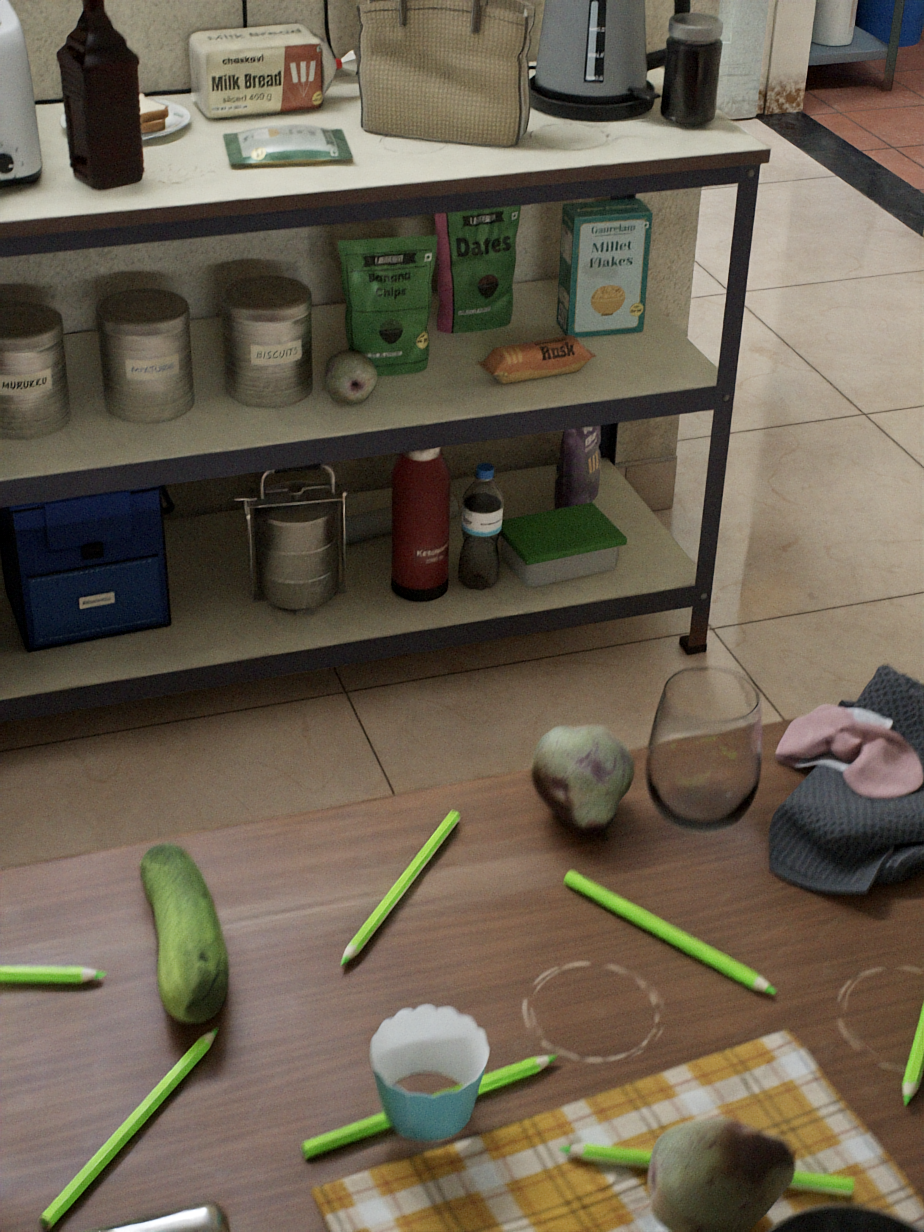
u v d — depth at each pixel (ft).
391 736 8.962
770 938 4.248
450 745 8.913
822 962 4.186
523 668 9.467
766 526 10.721
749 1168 3.410
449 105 8.000
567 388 8.694
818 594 10.119
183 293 9.225
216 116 8.250
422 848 4.435
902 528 10.736
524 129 8.139
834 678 9.453
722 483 9.080
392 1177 3.646
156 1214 3.476
